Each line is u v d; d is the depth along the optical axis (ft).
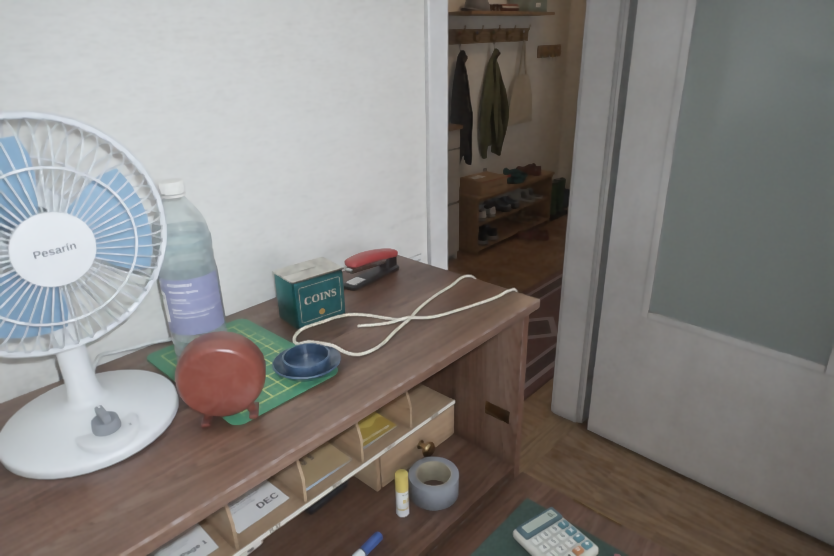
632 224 6.781
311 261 3.402
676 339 6.819
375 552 3.374
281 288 3.256
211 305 2.676
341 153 3.839
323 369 2.777
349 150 3.883
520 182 15.243
